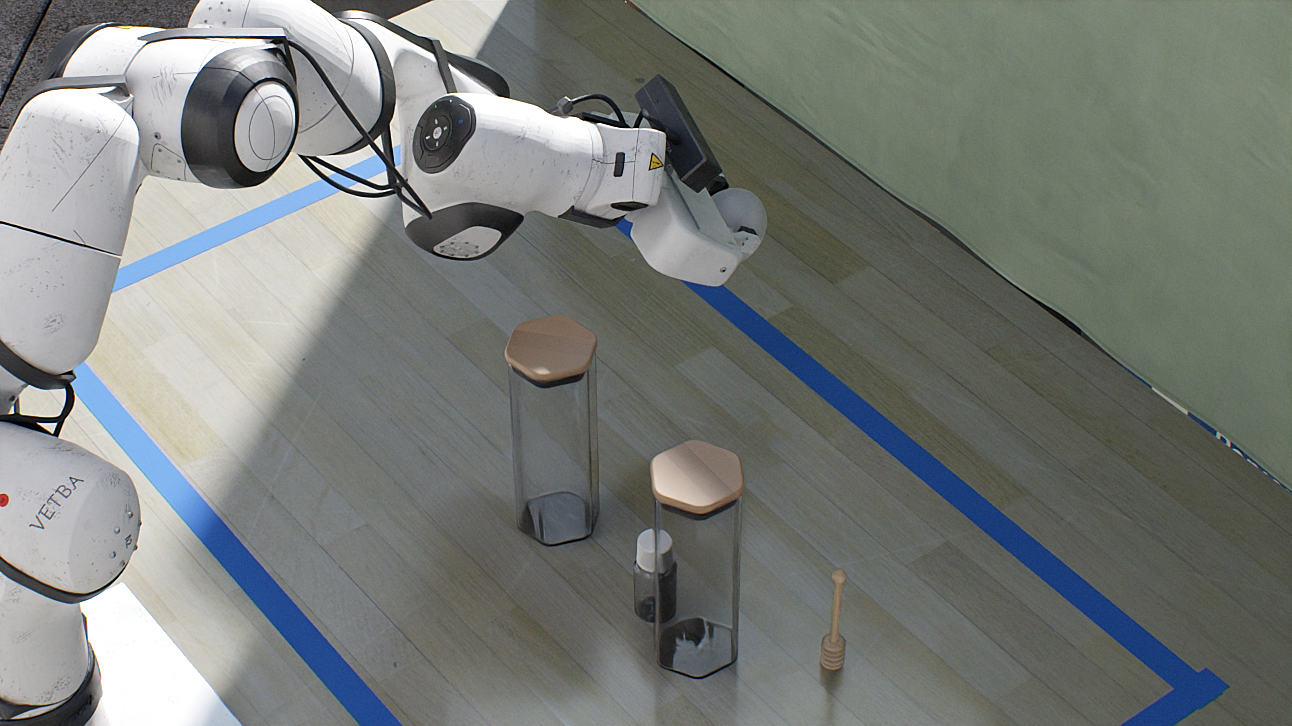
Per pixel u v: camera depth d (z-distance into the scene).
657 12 2.992
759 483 2.427
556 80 2.924
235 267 2.696
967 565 2.335
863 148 2.759
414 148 2.293
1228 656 2.235
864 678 2.238
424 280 2.669
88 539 1.890
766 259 2.673
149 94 1.998
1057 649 2.253
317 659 2.280
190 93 1.978
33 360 1.935
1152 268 2.436
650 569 2.261
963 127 2.606
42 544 1.889
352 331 2.613
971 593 2.309
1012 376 2.524
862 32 2.680
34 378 1.945
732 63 2.907
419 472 2.456
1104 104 2.409
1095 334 2.551
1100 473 2.417
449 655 2.279
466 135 2.254
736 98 2.885
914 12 2.595
